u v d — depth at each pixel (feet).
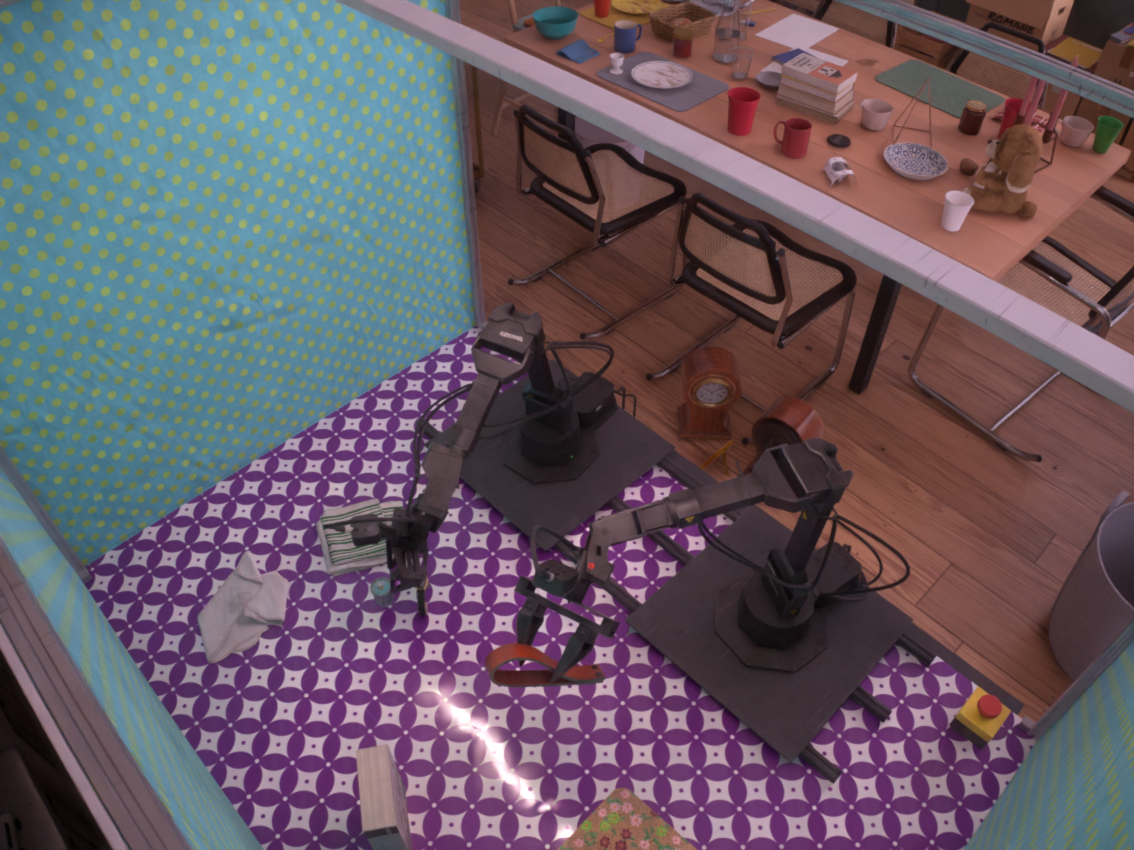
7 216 4.053
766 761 4.727
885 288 8.830
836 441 9.423
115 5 3.886
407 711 4.927
